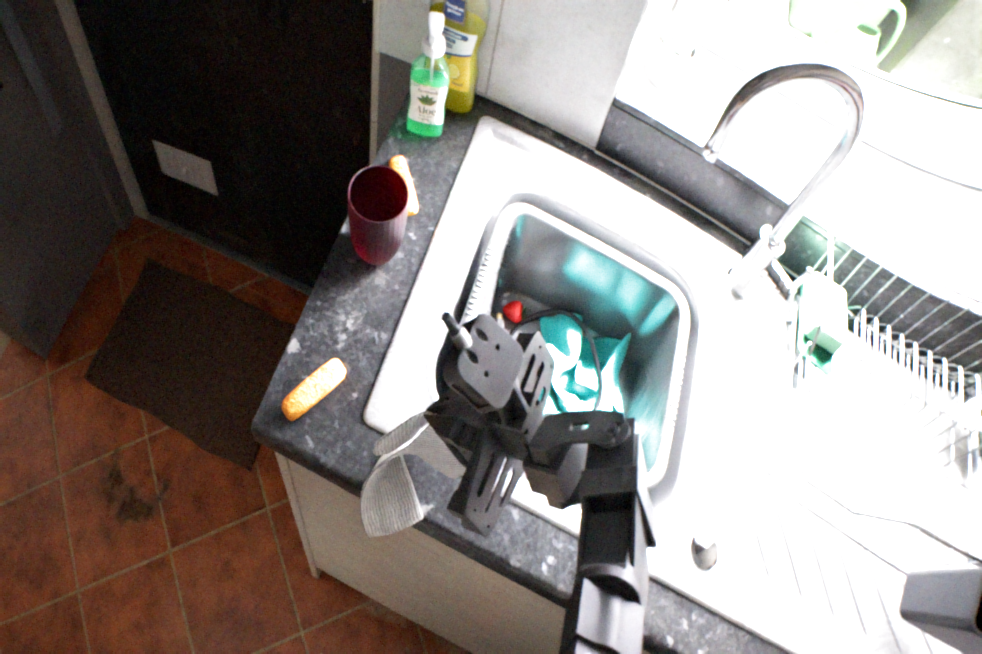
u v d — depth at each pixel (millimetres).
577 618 338
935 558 709
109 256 1904
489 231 915
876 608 687
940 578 600
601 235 870
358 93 1160
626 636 334
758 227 820
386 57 961
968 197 728
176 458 1697
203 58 1257
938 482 744
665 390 798
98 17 1265
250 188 1588
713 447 751
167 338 1804
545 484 450
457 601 1049
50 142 1472
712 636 673
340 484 753
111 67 1404
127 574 1597
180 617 1566
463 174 866
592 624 336
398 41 914
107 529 1633
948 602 580
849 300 786
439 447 626
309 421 751
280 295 1857
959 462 751
